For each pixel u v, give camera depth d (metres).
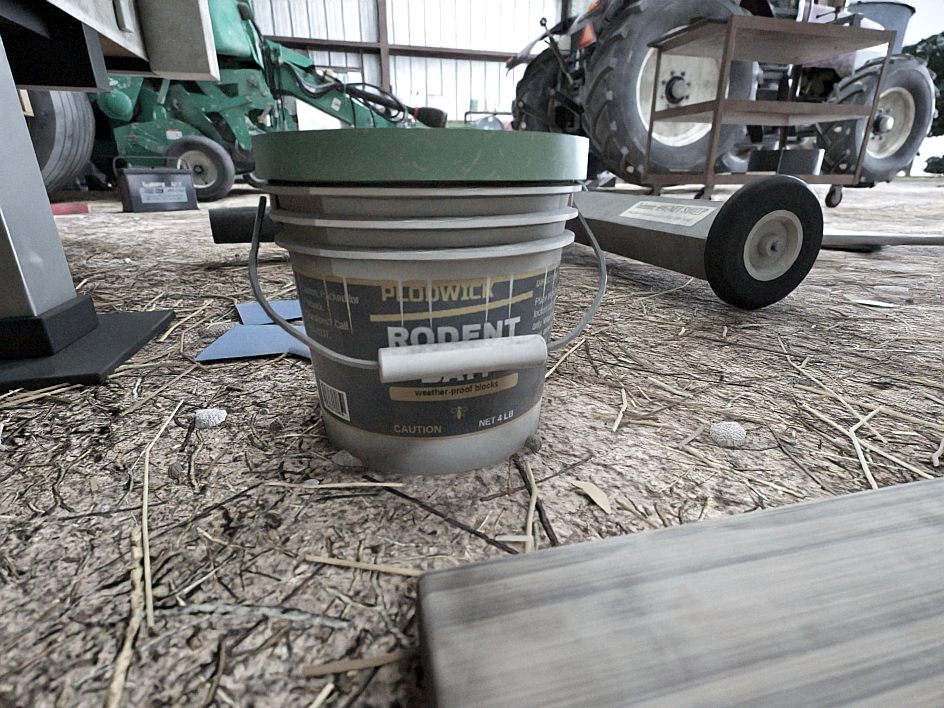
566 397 0.401
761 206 0.598
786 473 0.299
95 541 0.243
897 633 0.153
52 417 0.367
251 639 0.192
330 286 0.261
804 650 0.148
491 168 0.223
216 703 0.169
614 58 3.815
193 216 2.101
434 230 0.235
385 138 0.211
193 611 0.204
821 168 5.063
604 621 0.157
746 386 0.422
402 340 0.259
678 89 4.093
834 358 0.487
